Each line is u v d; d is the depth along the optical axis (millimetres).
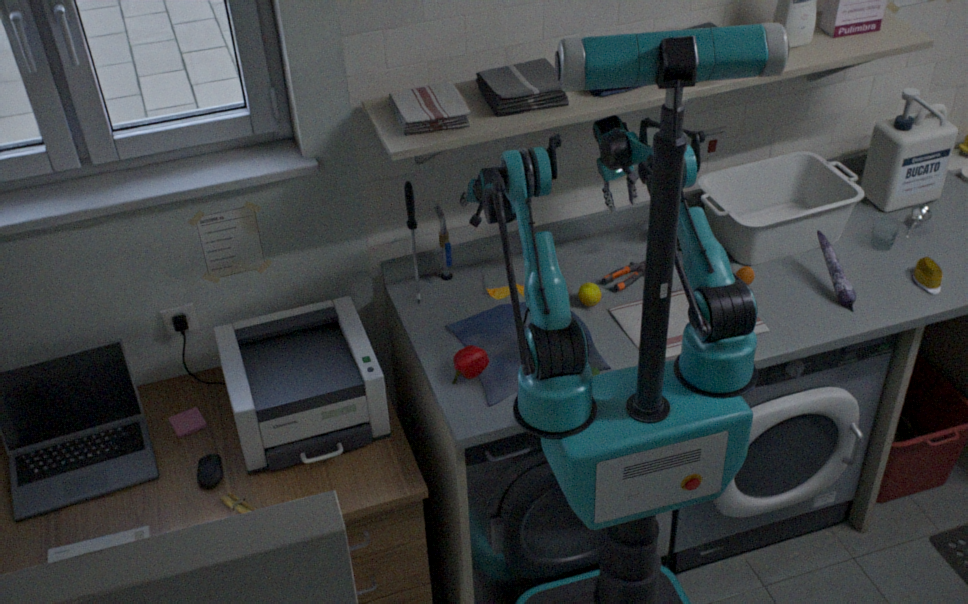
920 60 3189
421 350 2784
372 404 2678
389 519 2673
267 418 2594
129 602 755
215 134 2707
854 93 3181
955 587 3239
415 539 2755
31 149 2604
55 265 2674
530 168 2115
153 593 757
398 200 2884
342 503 2603
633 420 2207
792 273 2977
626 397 2260
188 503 2624
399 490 2627
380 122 2587
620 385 2289
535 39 2735
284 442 2657
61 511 2623
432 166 2856
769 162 3133
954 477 3568
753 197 3174
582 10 2730
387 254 2976
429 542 3337
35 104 2523
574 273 3015
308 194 2784
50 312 2746
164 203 2630
